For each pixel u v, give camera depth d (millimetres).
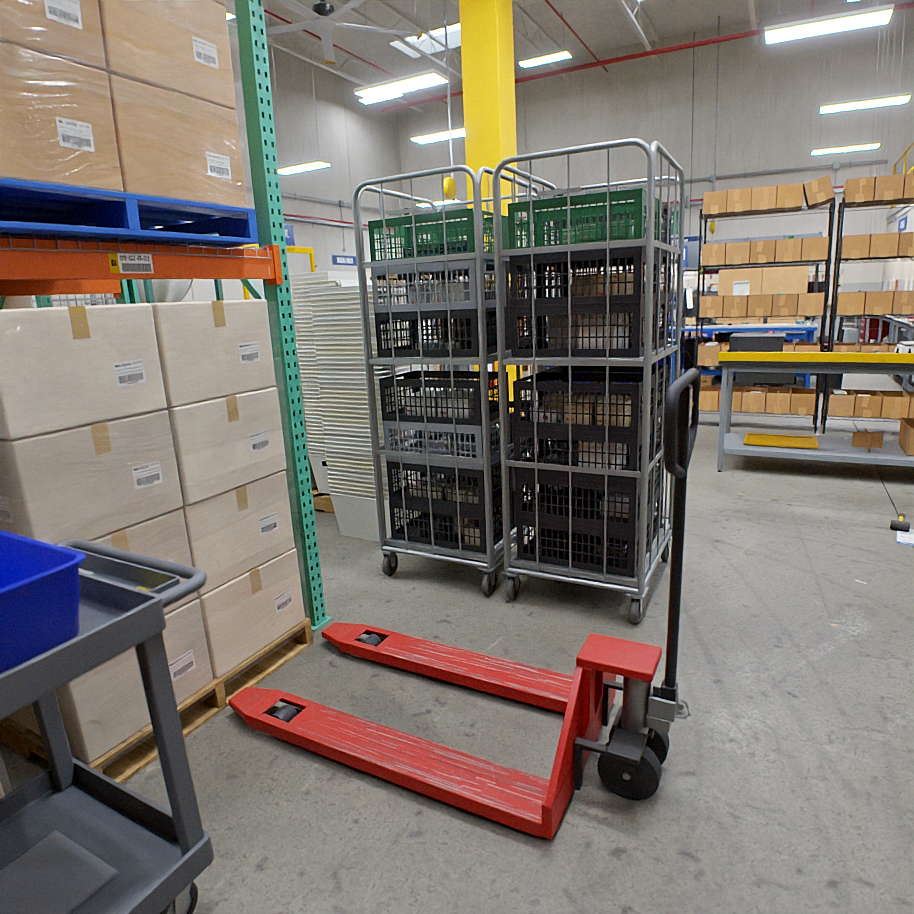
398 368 3647
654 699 1709
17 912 1294
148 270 1942
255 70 2254
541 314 2614
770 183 15380
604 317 2556
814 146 14744
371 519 3786
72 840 1497
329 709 2125
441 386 2929
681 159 16201
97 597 1396
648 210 2272
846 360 4297
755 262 5955
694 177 16162
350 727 2028
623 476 2618
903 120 13792
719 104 15473
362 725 2036
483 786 1751
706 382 9018
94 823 1550
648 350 2396
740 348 4800
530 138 17911
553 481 2775
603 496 2886
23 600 1133
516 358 2699
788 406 6127
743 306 6099
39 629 1172
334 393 3673
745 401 6308
